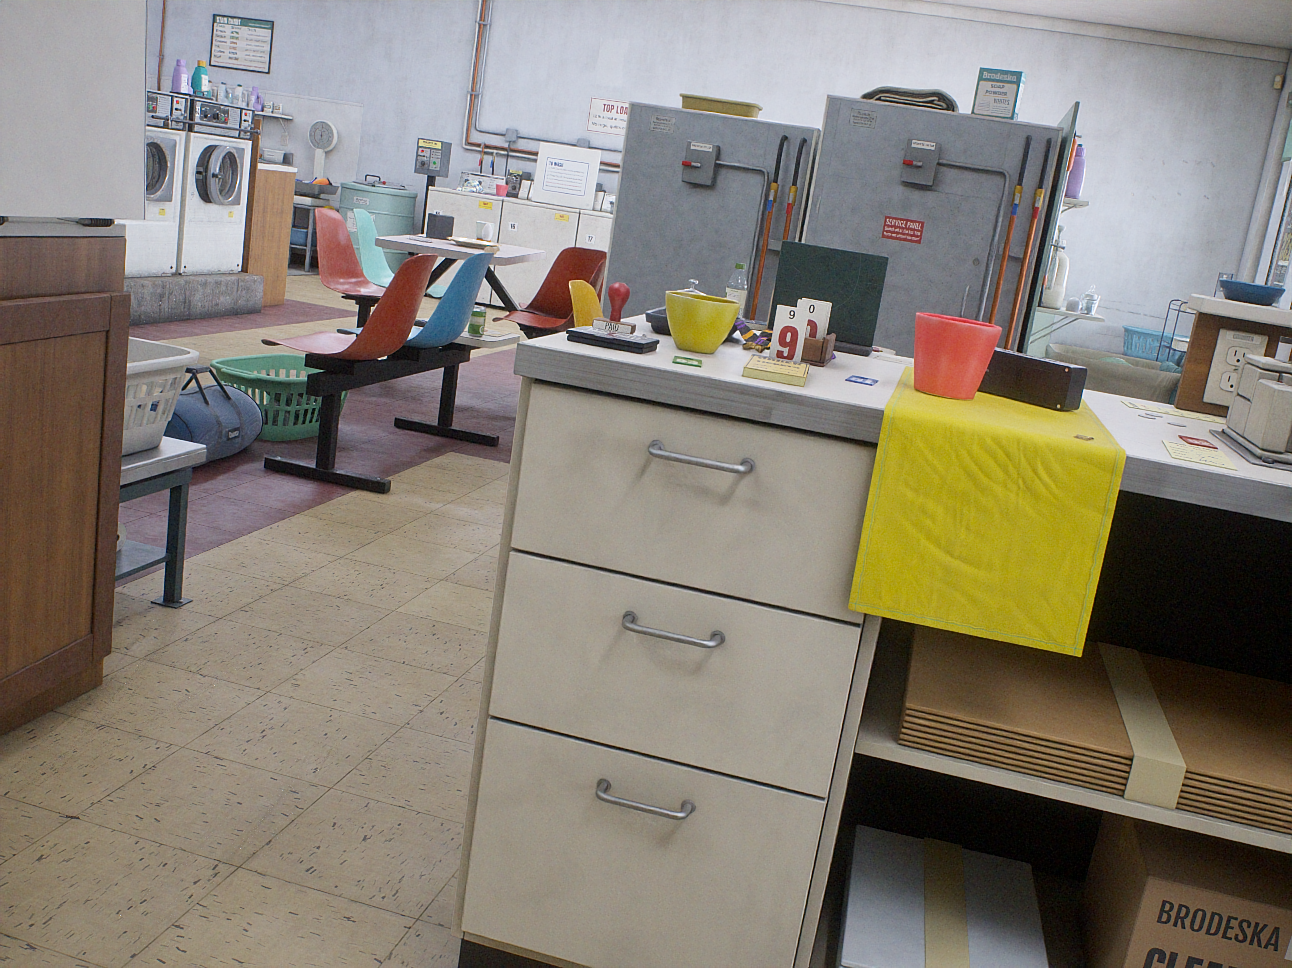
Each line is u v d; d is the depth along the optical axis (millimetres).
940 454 1395
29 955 1673
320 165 11435
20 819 1991
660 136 5337
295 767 2306
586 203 10701
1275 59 9547
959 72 10123
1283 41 9281
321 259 6024
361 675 2760
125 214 2243
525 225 10305
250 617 2990
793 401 1428
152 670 2615
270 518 3792
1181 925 1576
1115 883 1744
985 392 1711
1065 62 9922
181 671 2633
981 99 5315
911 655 1709
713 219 5347
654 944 1612
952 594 1419
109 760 2221
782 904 1559
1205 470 1338
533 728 1600
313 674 2725
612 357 1479
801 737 1512
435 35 11082
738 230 5331
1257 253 9596
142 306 6946
